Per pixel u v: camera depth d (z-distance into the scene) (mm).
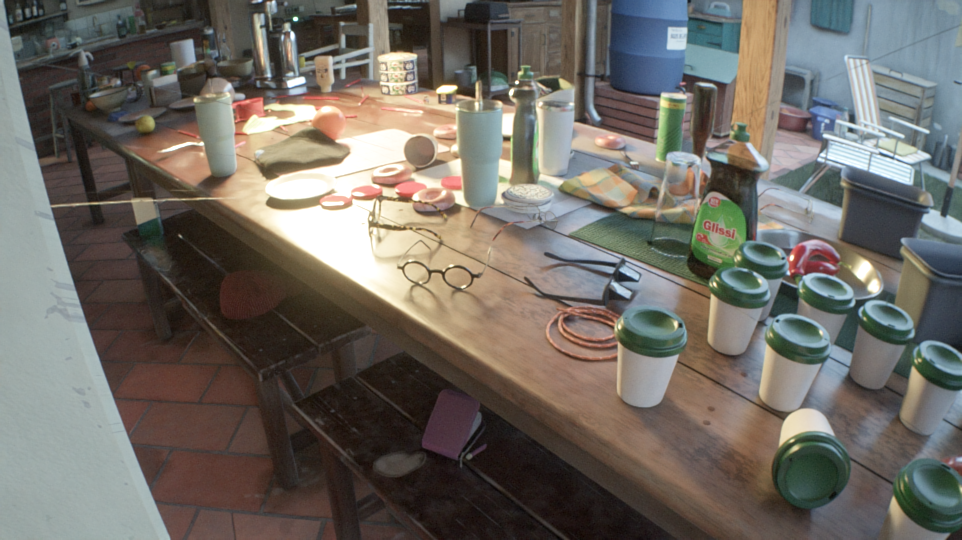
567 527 1062
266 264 1951
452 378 1050
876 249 1119
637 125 4338
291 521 1705
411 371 1453
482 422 1286
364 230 1260
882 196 1047
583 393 806
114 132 2339
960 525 453
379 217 1301
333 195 1412
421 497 1142
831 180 3803
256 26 2625
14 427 285
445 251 1161
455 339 923
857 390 770
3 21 207
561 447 890
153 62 5666
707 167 1540
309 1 8251
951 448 657
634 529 1044
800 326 724
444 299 1018
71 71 5215
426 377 1432
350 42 8587
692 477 673
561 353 881
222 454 1940
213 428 2039
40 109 5198
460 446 1199
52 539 324
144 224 2216
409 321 981
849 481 639
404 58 2233
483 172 1271
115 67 5462
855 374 780
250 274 1731
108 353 2449
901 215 1045
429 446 1226
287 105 2270
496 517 1092
